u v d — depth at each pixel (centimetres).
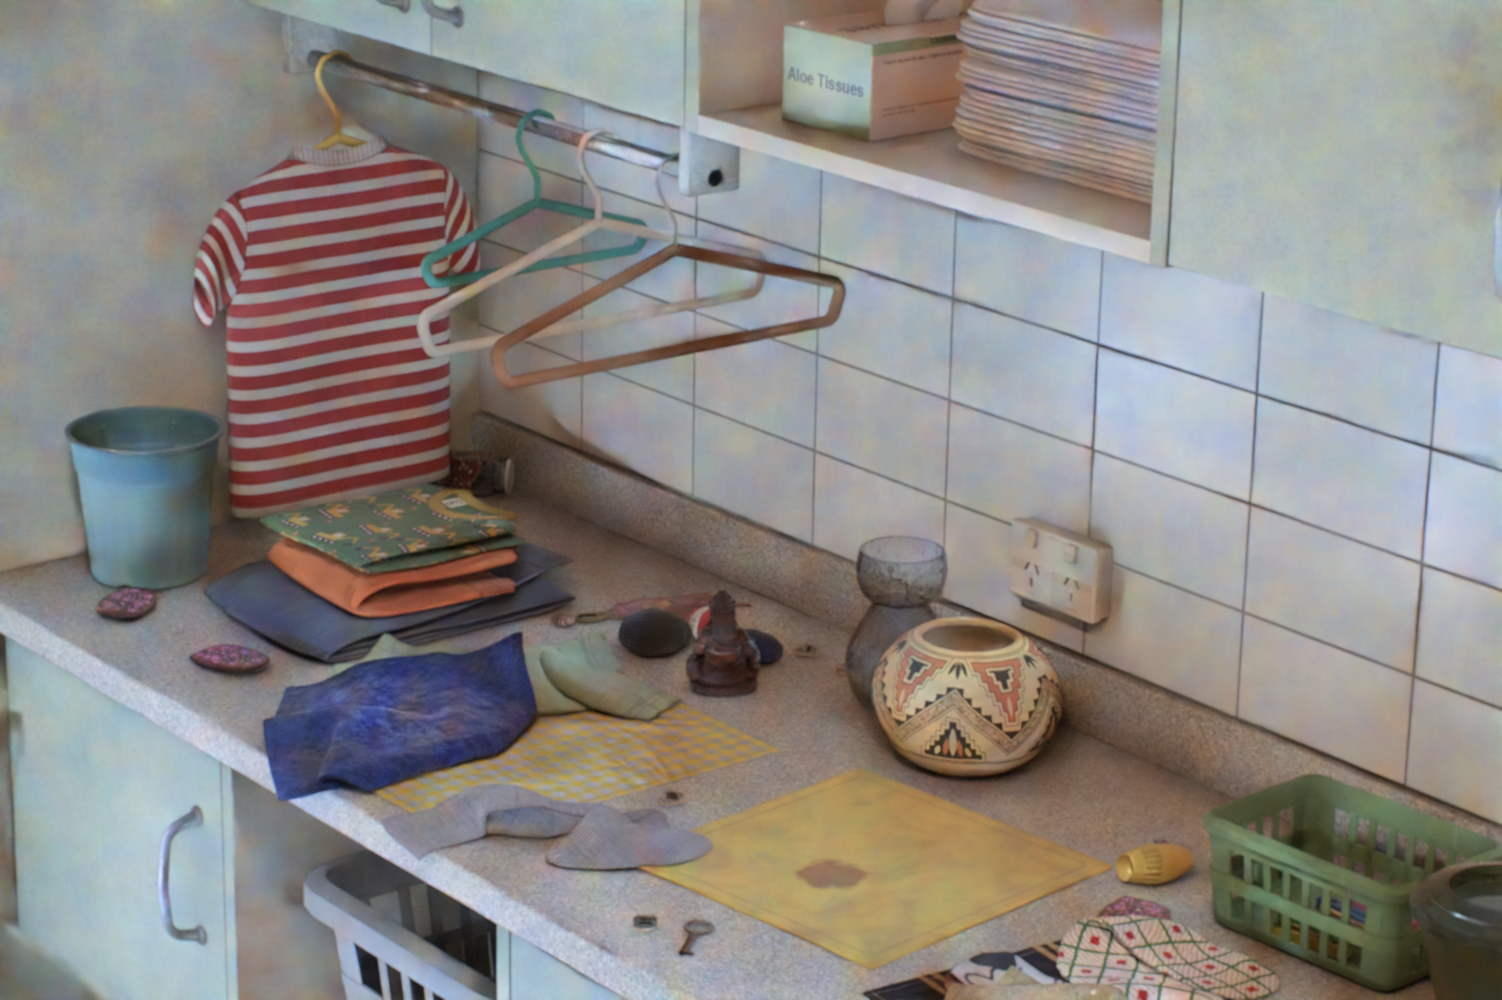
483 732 332.8
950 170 300.3
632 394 391.3
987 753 326.1
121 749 364.7
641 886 306.9
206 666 355.1
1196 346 322.6
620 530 395.8
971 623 335.5
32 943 31.2
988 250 342.1
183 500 373.7
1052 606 340.3
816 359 365.5
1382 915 286.6
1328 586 315.2
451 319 410.5
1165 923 296.1
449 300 337.1
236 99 385.5
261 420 380.8
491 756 334.0
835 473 366.2
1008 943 297.4
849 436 363.4
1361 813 304.3
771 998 286.8
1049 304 336.8
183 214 384.9
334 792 325.3
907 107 312.0
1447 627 305.2
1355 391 308.6
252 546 390.1
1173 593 330.6
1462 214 253.3
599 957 295.5
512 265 340.9
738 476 379.0
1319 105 261.9
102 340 382.5
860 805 323.6
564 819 314.6
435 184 387.7
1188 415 325.0
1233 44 267.5
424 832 315.9
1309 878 291.6
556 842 314.7
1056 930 300.0
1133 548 333.7
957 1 320.6
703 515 383.3
